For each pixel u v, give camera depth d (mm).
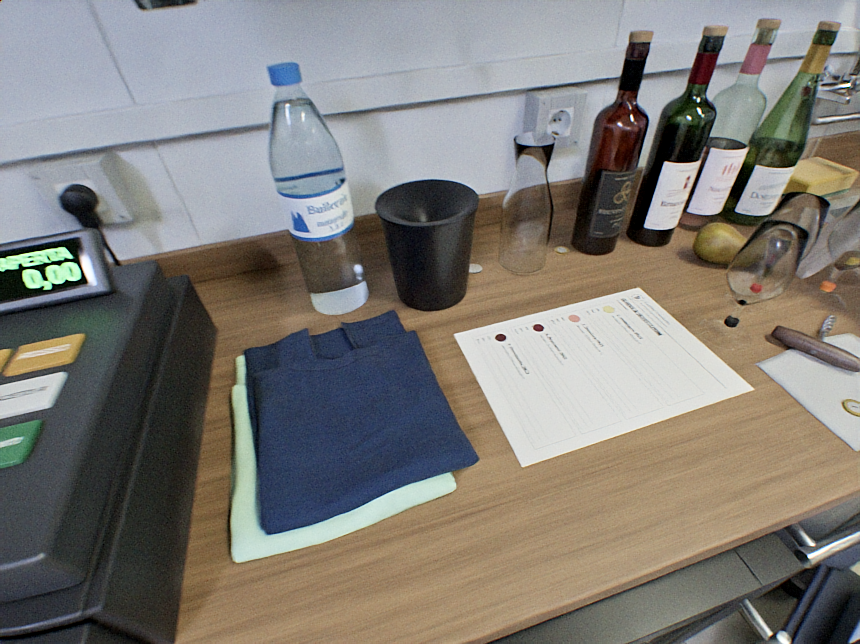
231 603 344
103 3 465
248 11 508
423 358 509
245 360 540
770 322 561
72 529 262
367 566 361
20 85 488
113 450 321
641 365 515
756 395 474
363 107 595
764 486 395
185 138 575
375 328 578
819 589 922
